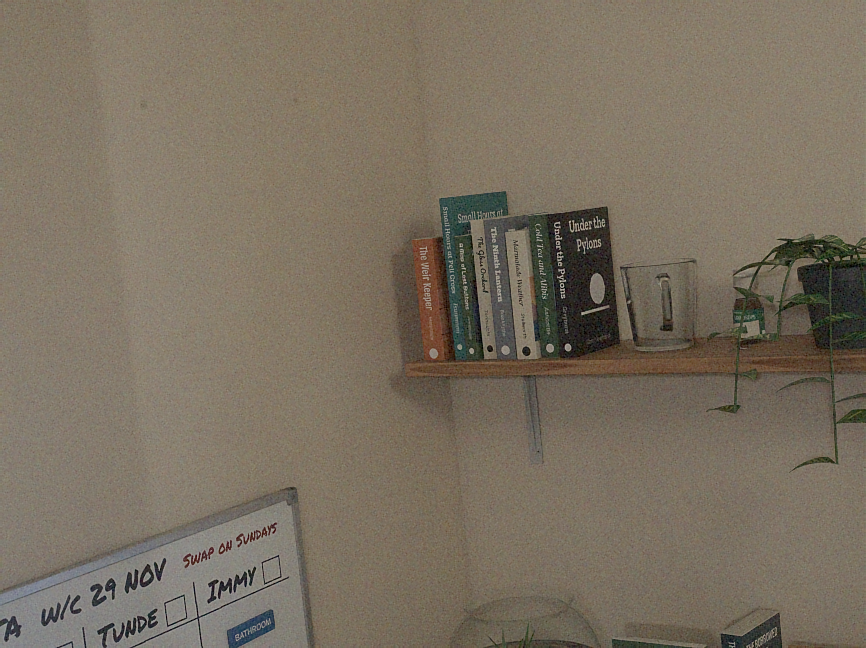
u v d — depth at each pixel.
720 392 1.954
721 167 1.906
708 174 1.918
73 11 1.601
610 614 2.107
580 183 2.033
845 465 1.866
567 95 2.025
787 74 1.836
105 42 1.639
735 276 1.823
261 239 1.856
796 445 1.901
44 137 1.561
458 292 1.965
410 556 2.113
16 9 1.534
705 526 1.996
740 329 1.666
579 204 2.039
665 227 1.966
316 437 1.938
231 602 1.772
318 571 1.933
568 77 2.020
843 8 1.783
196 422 1.745
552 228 1.865
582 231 1.894
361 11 2.053
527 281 1.895
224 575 1.763
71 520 1.576
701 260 1.942
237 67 1.827
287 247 1.899
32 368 1.537
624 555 2.078
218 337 1.782
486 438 2.190
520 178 2.089
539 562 2.166
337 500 1.972
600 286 1.932
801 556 1.920
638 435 2.037
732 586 1.985
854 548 1.875
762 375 1.915
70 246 1.587
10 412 1.511
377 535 2.047
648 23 1.937
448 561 2.197
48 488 1.551
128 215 1.661
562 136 2.039
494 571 2.217
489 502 2.204
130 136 1.668
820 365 1.660
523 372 1.898
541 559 2.163
